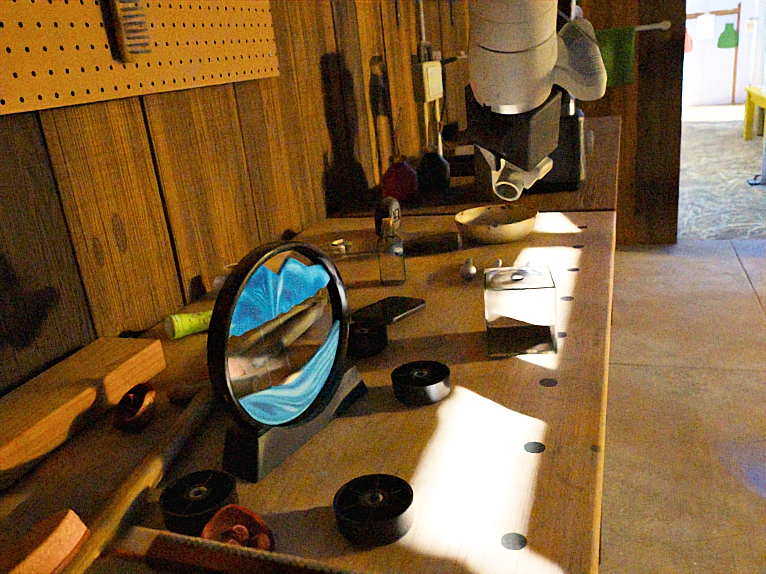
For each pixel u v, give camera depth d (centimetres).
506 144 61.5
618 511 178.6
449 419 63.6
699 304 301.7
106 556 33.1
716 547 162.7
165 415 70.6
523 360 73.5
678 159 371.3
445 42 251.5
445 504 51.8
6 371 74.3
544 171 64.8
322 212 151.7
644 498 182.3
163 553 31.3
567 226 122.5
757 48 915.8
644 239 392.2
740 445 200.0
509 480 53.8
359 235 132.9
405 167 158.0
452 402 66.5
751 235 388.0
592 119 265.6
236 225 117.3
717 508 175.5
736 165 571.3
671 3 346.9
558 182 147.9
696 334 273.4
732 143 670.5
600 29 361.9
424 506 51.9
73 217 82.9
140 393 70.8
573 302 87.7
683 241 390.0
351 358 78.9
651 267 354.4
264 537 47.9
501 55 54.1
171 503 52.2
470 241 120.2
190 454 62.7
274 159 130.1
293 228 138.0
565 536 47.1
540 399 65.2
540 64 55.0
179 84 98.3
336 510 48.6
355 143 169.0
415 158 217.3
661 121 367.6
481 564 45.4
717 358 252.3
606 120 258.1
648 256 371.7
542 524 48.5
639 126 372.1
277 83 130.8
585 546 45.9
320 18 149.2
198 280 107.0
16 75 71.9
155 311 97.7
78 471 62.1
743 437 203.6
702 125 804.0
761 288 311.3
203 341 89.0
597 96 55.8
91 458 64.0
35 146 77.5
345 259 118.1
